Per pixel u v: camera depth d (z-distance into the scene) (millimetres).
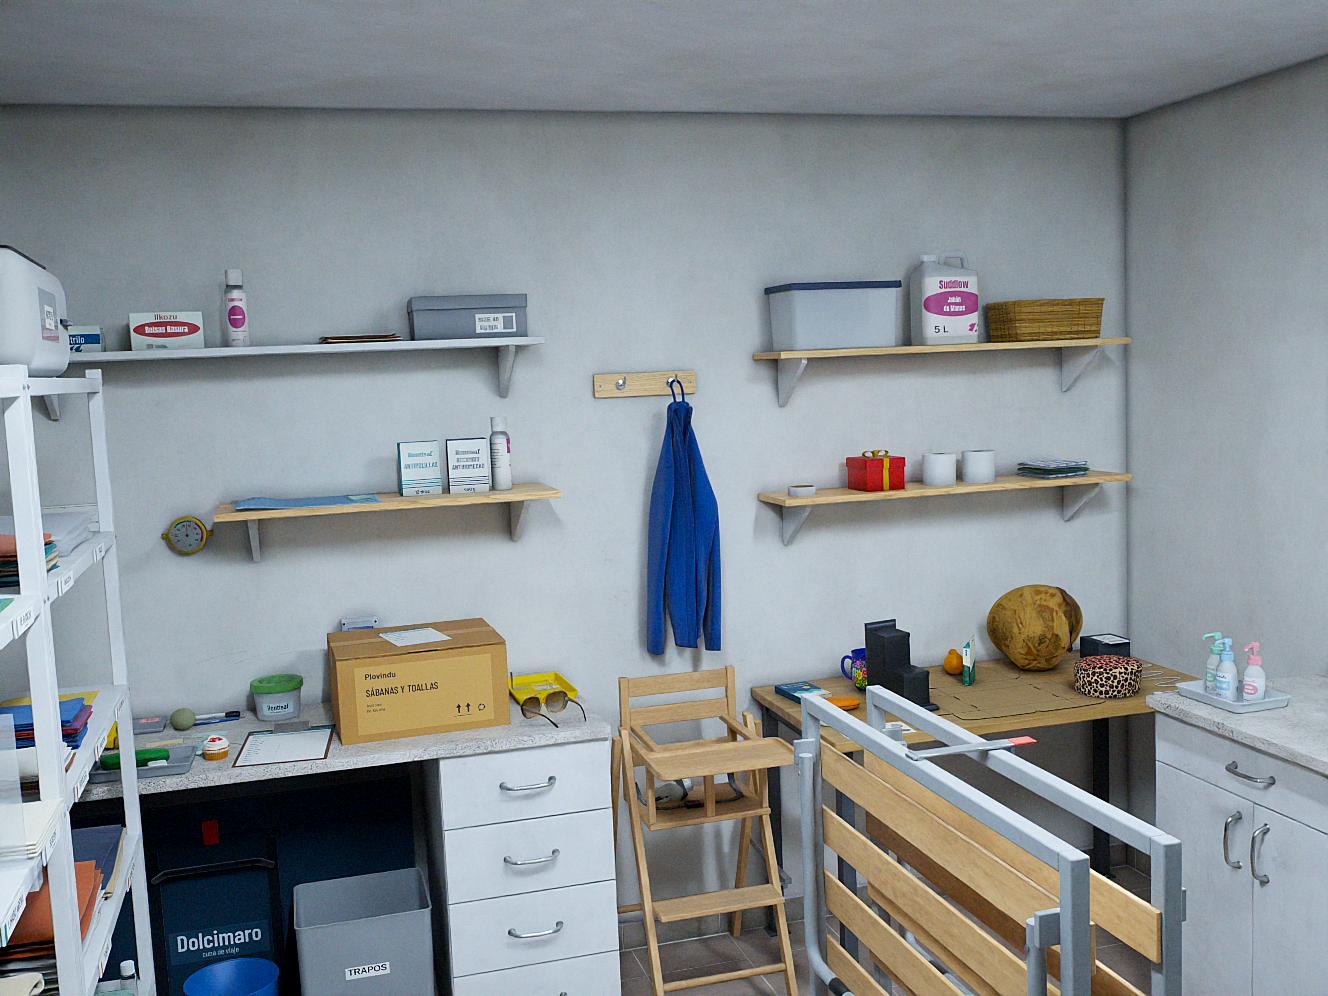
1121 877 4517
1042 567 4425
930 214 4191
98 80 3199
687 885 4167
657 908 3578
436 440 3698
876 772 2181
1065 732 4510
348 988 3338
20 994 1933
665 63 3276
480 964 3395
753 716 4177
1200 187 4023
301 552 3738
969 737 1899
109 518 2906
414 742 3341
